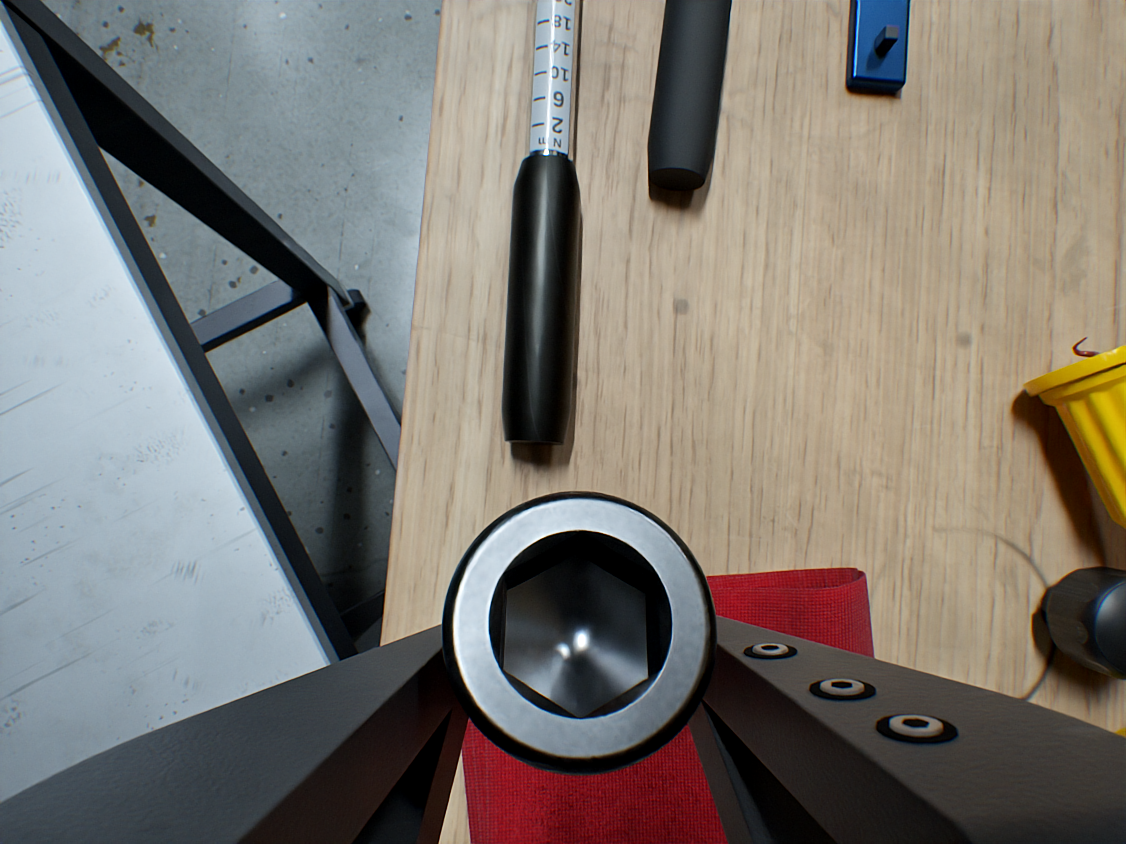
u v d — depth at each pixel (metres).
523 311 0.269
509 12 0.302
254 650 0.349
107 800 0.050
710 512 0.294
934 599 0.297
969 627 0.297
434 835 0.089
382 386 0.995
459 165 0.297
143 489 0.351
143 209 1.180
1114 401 0.265
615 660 0.087
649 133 0.288
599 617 0.089
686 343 0.298
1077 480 0.303
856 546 0.296
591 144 0.301
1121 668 0.261
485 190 0.297
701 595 0.079
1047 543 0.301
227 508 0.352
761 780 0.087
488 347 0.293
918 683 0.069
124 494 0.350
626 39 0.304
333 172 1.201
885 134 0.308
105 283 0.356
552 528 0.081
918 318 0.304
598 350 0.296
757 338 0.300
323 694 0.073
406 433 0.290
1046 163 0.311
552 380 0.267
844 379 0.300
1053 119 0.312
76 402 0.352
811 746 0.063
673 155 0.278
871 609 0.295
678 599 0.079
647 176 0.301
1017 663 0.297
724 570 0.293
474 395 0.292
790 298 0.301
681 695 0.074
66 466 0.350
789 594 0.276
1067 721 0.057
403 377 1.186
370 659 0.087
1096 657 0.264
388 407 0.976
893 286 0.304
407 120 1.213
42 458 0.349
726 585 0.287
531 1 0.303
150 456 0.352
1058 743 0.053
